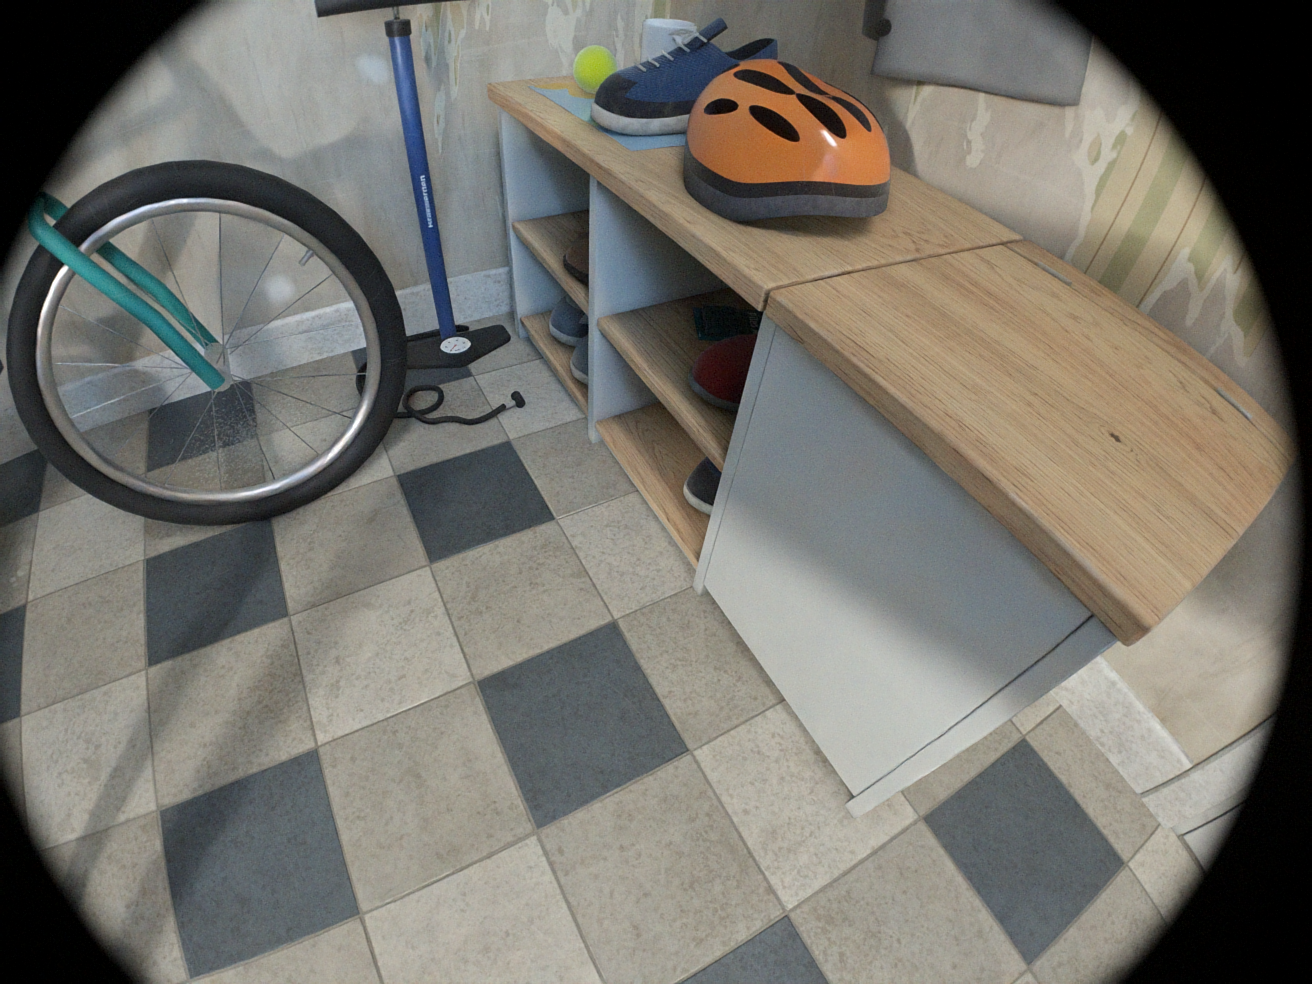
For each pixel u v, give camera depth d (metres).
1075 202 0.542
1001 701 0.406
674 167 0.634
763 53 0.669
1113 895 0.590
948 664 0.444
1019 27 0.478
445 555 0.854
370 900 0.571
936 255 0.545
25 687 0.670
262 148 0.839
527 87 0.839
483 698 0.722
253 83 0.766
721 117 0.516
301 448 0.977
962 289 0.496
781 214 0.518
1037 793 0.672
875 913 0.587
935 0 0.502
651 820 0.642
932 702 0.474
